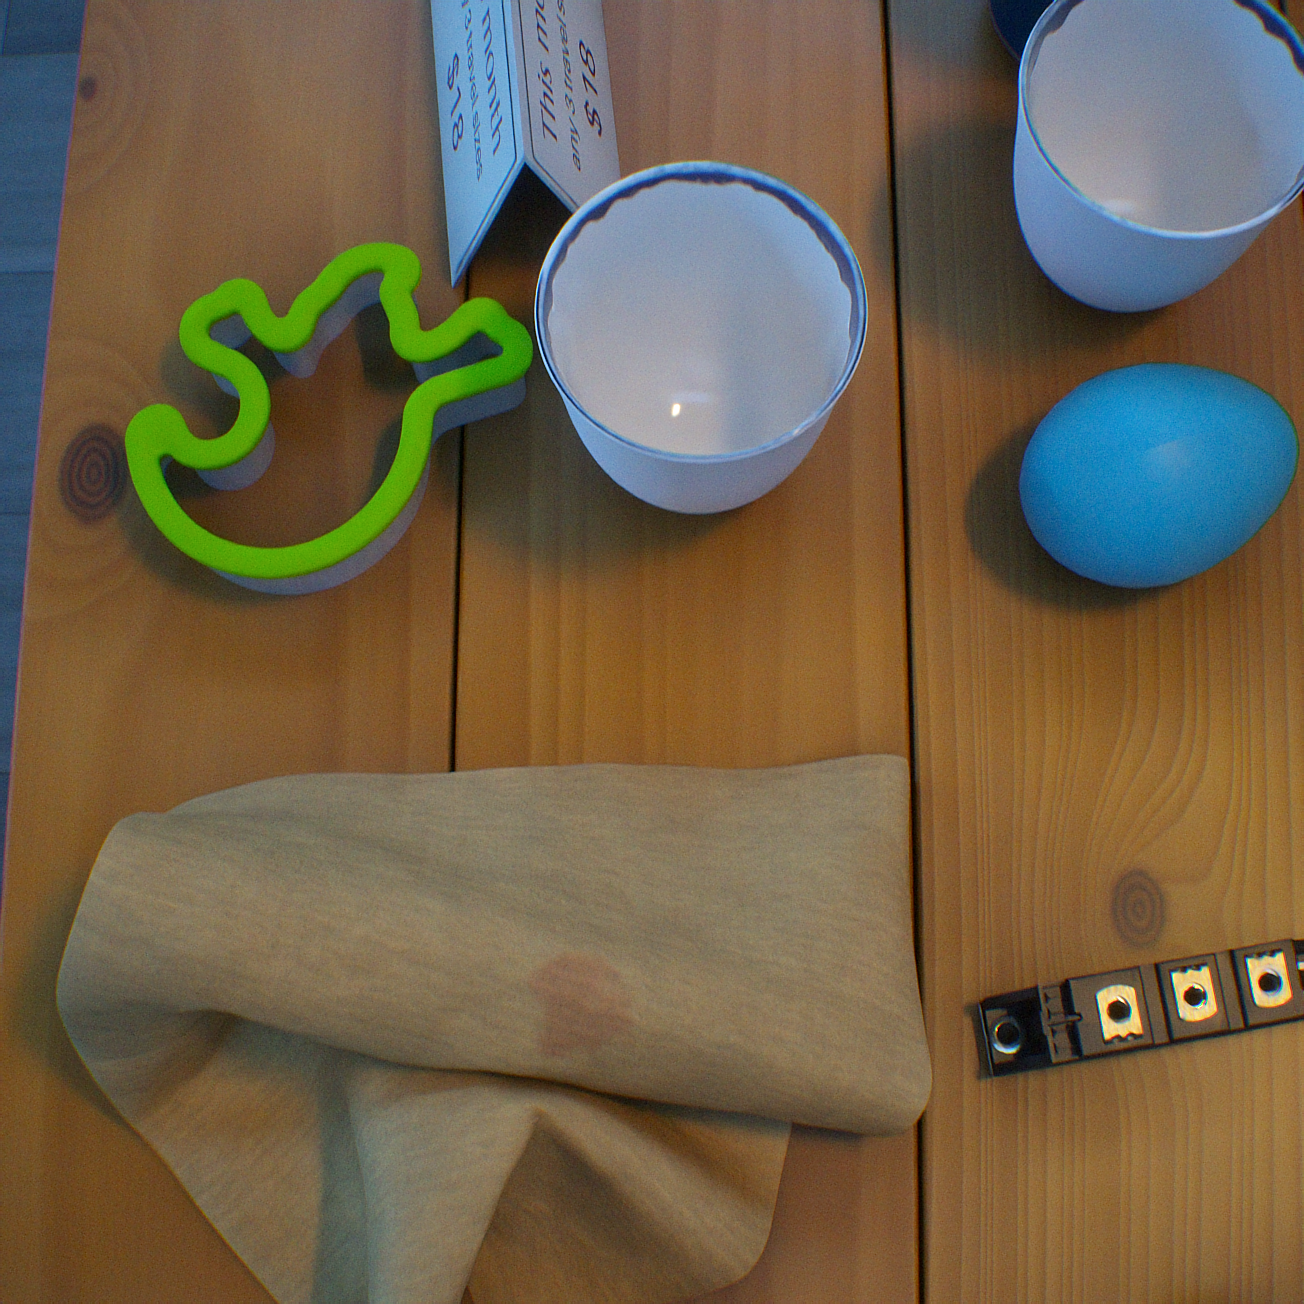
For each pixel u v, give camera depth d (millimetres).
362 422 597
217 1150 543
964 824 565
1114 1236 537
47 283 1449
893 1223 539
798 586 583
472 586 584
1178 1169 541
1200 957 526
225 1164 541
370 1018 477
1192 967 526
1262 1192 539
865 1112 512
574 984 485
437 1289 465
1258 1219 537
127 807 569
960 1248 537
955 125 619
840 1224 539
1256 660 576
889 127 627
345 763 572
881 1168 542
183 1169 543
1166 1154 542
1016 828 565
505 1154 481
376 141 620
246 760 572
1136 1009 522
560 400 598
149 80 627
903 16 628
